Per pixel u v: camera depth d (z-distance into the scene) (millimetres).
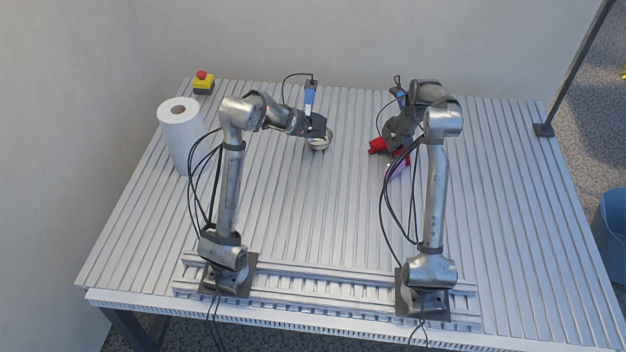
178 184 1392
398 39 1787
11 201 1262
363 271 1140
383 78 1935
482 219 1287
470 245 1240
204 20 1844
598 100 2907
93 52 1582
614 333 1053
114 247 1241
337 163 1448
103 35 1633
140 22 1893
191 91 1724
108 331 1866
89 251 1672
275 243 1251
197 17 1839
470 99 1672
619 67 3163
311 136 1353
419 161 1464
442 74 1879
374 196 1350
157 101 2123
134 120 1920
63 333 1560
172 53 1991
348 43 1831
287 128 1106
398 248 1222
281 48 1893
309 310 1100
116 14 1705
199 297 1127
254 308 1108
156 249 1227
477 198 1341
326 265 1153
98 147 1668
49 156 1403
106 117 1702
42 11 1314
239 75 2030
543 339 1045
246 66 1987
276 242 1253
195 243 1250
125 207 1345
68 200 1519
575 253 1205
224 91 1724
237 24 1837
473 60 1810
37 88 1323
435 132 928
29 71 1285
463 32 1727
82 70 1529
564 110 2840
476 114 1630
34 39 1293
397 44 1804
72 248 1566
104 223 1758
